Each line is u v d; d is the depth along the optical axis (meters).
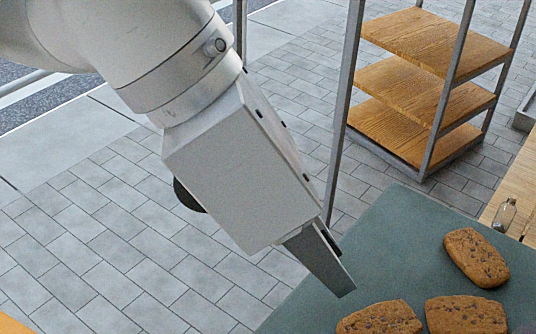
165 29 0.265
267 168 0.285
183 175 0.280
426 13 2.155
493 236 0.548
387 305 0.460
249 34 2.991
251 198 0.293
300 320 0.460
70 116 2.289
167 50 0.269
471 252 0.511
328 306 0.473
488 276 0.488
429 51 1.871
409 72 2.192
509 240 0.543
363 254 0.523
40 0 0.264
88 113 2.312
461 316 0.451
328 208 1.613
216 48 0.276
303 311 0.468
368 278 0.499
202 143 0.273
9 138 2.150
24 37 0.292
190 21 0.272
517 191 1.245
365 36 1.959
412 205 0.582
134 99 0.288
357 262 0.515
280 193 0.294
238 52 1.667
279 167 0.286
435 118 1.826
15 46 0.290
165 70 0.273
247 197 0.292
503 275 0.490
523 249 0.534
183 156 0.275
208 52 0.278
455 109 1.979
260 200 0.295
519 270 0.511
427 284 0.495
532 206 1.204
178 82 0.277
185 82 0.278
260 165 0.284
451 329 0.441
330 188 1.560
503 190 1.246
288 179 0.290
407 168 2.050
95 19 0.255
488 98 2.058
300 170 0.316
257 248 0.311
